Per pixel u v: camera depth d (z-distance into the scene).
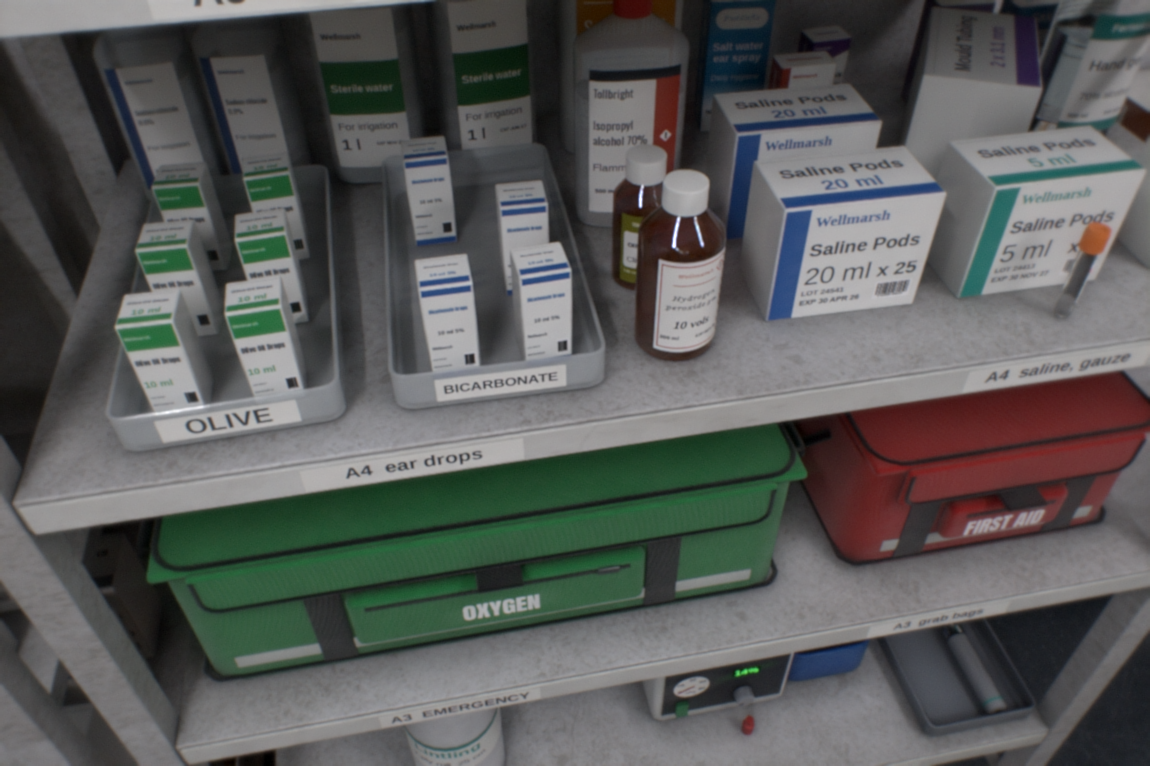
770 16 0.849
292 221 0.738
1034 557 0.949
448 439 0.618
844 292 0.695
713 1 0.837
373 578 0.773
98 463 0.606
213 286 0.693
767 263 0.682
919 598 0.915
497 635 0.891
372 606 0.790
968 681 1.233
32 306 1.036
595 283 0.742
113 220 0.821
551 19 0.927
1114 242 0.773
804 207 0.637
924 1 0.905
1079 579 0.928
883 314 0.707
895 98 0.972
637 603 0.895
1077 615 1.900
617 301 0.724
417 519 0.768
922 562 0.946
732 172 0.738
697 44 0.975
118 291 0.743
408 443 0.615
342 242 0.790
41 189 0.946
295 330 0.637
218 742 0.820
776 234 0.656
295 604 0.794
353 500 0.785
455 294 0.606
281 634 0.819
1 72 0.862
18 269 1.002
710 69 0.881
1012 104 0.734
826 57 0.843
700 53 0.900
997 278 0.712
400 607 0.798
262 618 0.798
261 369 0.617
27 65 0.863
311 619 0.810
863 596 0.917
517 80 0.817
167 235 0.648
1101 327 0.692
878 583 0.928
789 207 0.636
